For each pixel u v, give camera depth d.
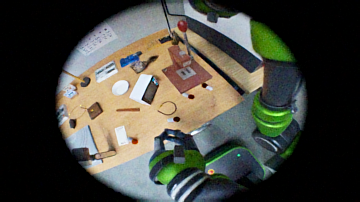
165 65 0.477
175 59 0.358
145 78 0.360
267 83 0.127
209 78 0.410
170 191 0.099
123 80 0.451
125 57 0.534
